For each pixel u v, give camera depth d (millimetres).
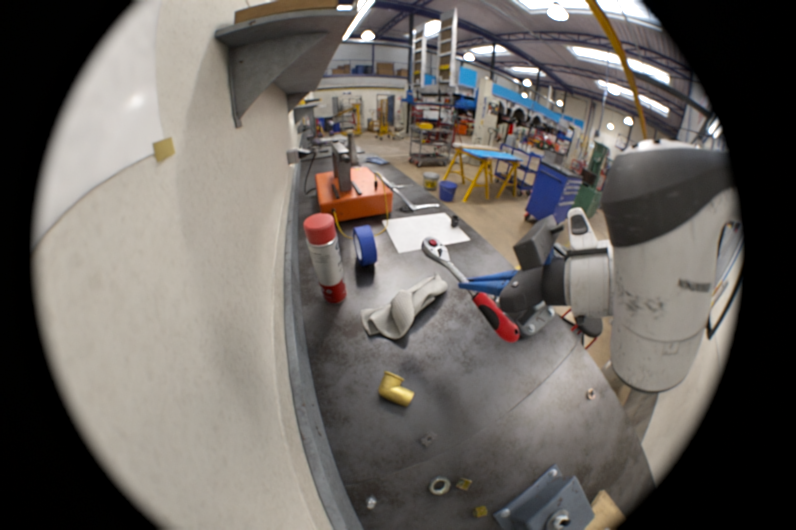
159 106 61
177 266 102
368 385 361
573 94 11332
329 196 777
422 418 307
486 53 11526
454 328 466
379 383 365
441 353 417
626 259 65
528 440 233
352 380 368
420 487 196
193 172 130
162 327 71
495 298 517
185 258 114
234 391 126
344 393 345
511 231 2469
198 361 97
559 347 389
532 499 115
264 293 304
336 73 9317
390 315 463
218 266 171
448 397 338
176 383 64
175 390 60
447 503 163
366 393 348
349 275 599
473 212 2812
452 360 402
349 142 1167
